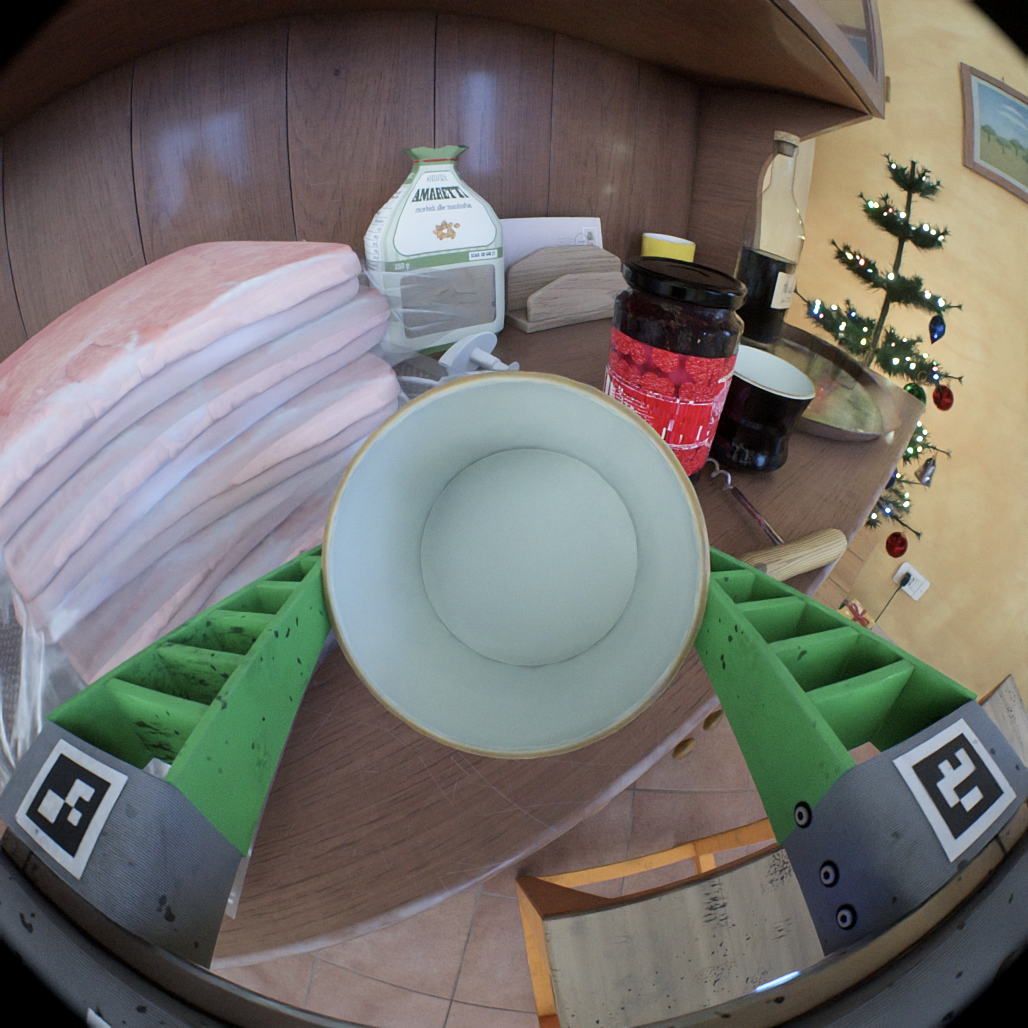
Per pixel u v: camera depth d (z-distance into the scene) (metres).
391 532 0.107
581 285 0.454
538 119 0.389
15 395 0.064
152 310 0.097
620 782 0.142
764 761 0.051
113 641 0.087
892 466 0.305
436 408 0.090
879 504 0.647
